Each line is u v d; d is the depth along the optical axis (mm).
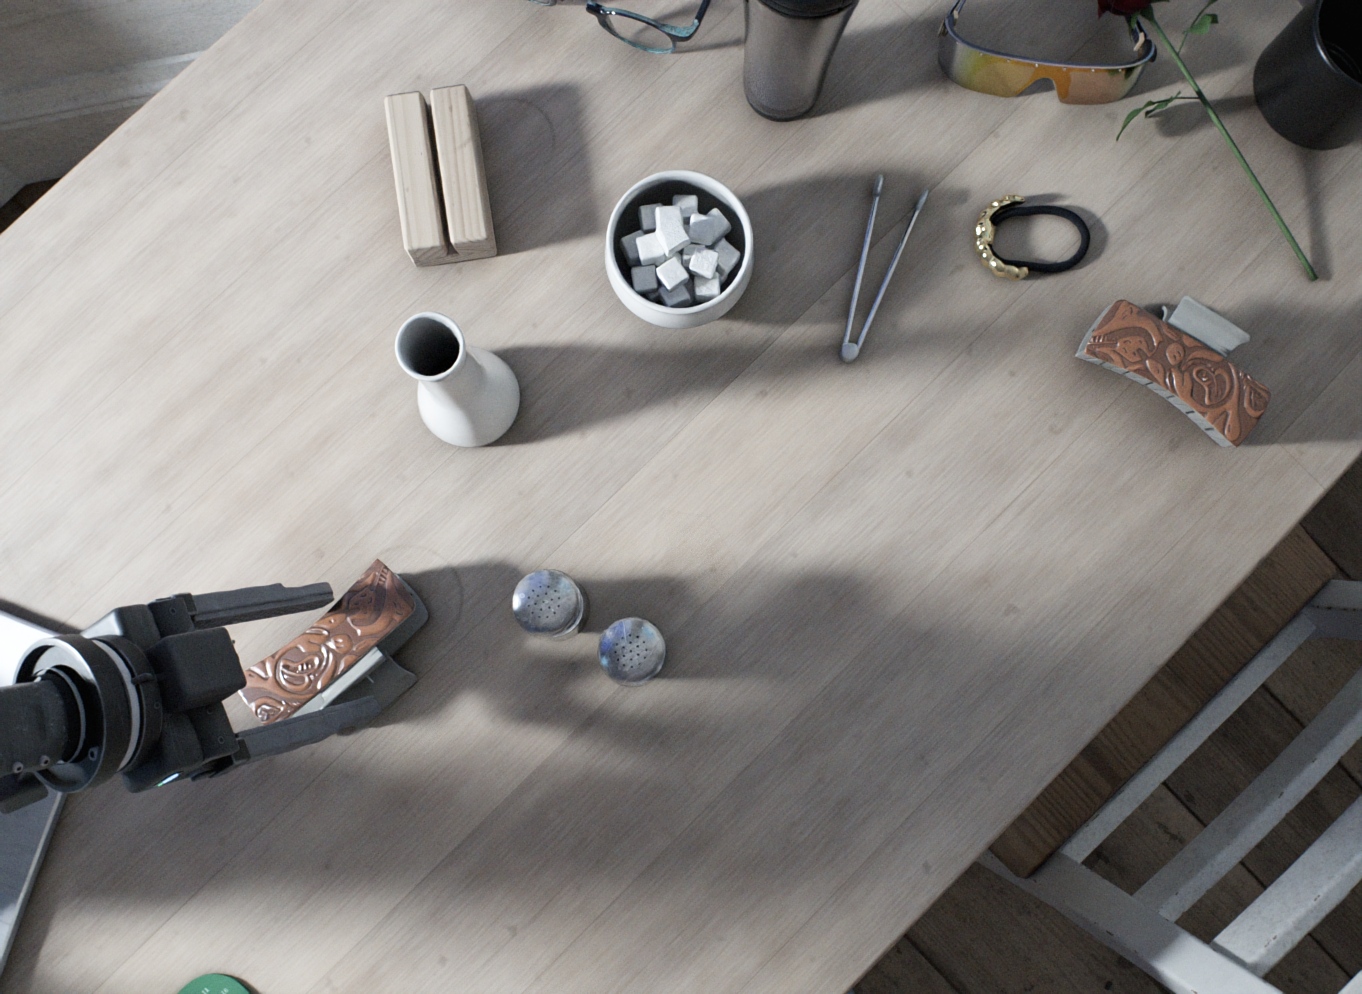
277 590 661
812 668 727
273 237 760
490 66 775
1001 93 770
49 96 1367
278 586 663
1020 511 740
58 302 753
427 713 723
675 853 713
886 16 781
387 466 742
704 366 751
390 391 748
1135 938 835
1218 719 1039
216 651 571
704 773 719
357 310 754
